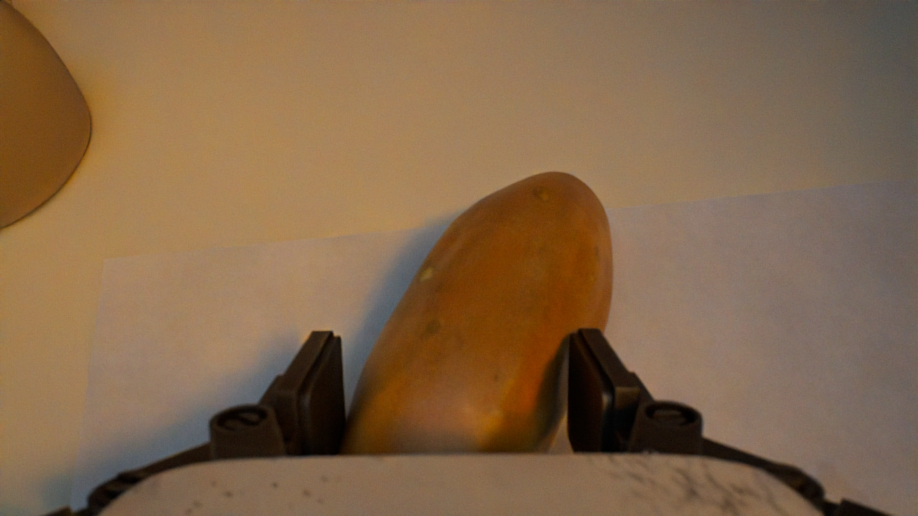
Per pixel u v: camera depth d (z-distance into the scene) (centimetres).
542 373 15.3
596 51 29.2
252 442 11.0
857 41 31.0
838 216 24.9
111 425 18.7
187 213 22.9
